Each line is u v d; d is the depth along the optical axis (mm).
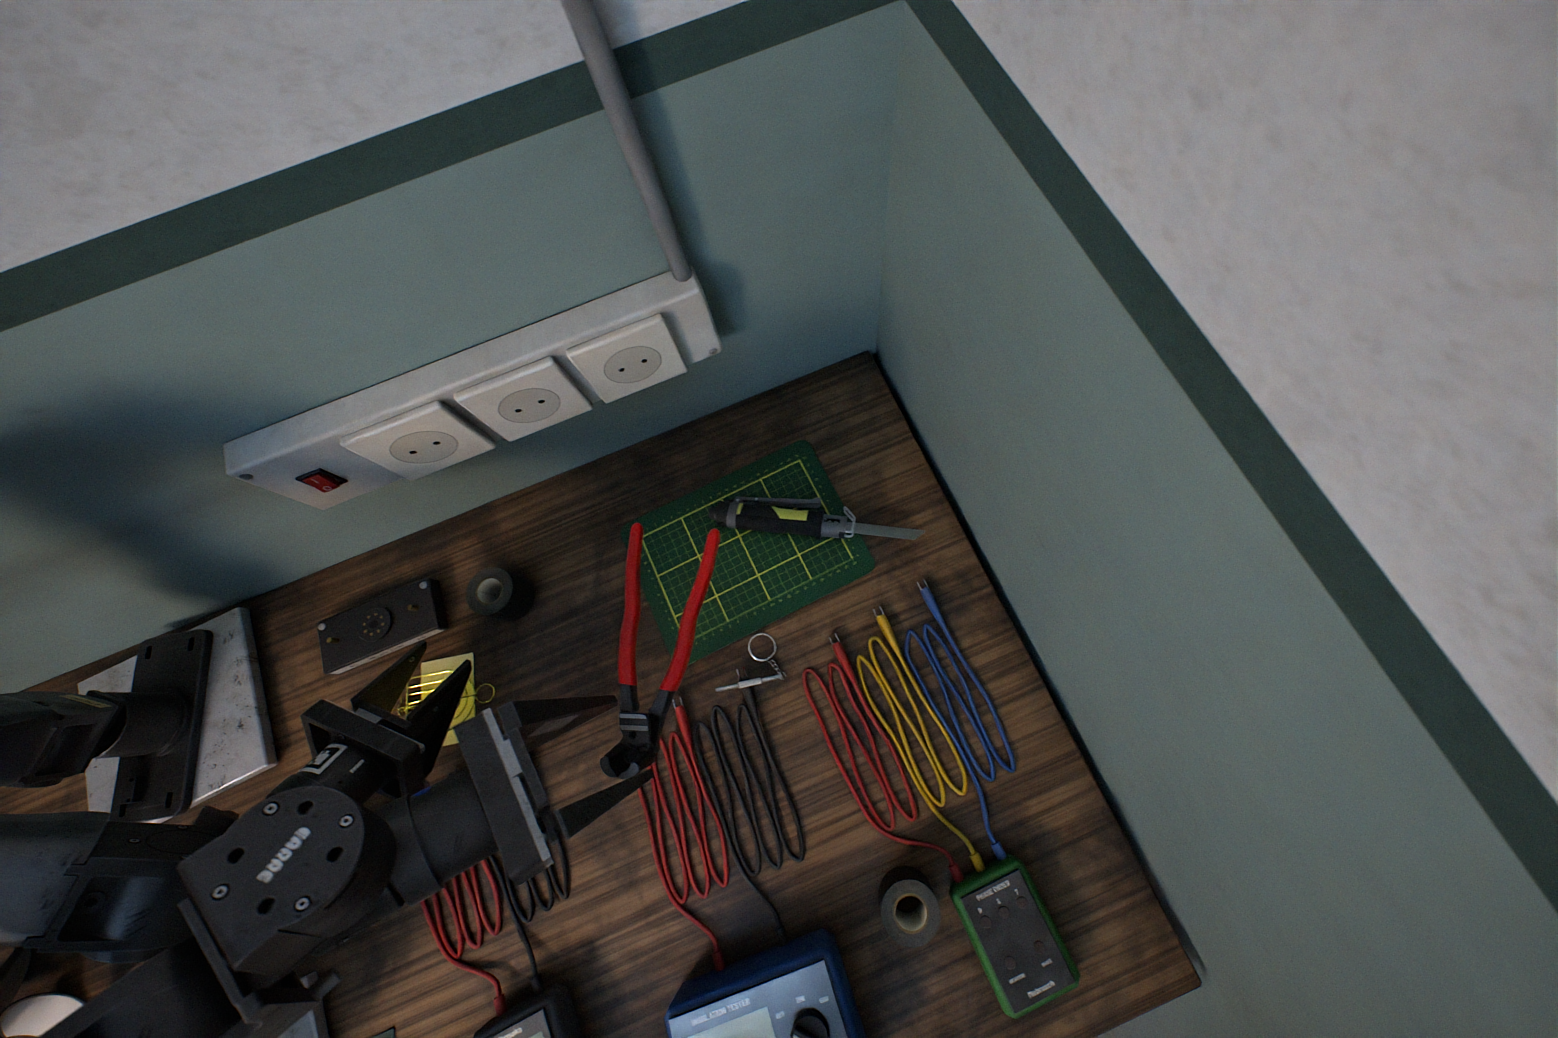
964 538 667
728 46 365
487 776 380
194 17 267
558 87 349
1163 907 578
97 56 266
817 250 556
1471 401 177
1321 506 239
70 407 408
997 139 346
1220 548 304
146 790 620
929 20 363
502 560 698
